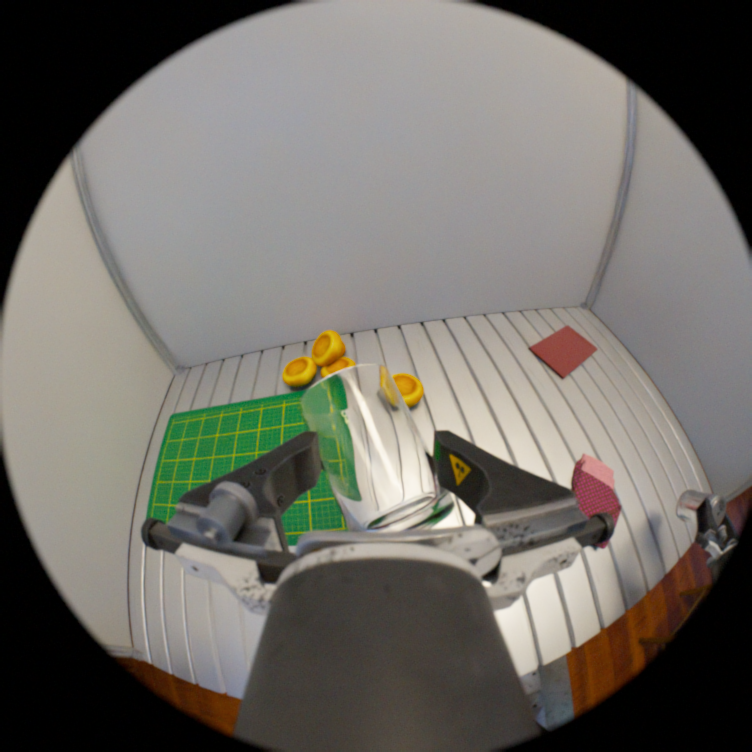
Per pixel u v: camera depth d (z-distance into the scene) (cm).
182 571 28.1
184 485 38.9
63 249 18.5
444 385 51.4
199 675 15.1
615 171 34.5
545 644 19.2
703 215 17.4
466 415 46.5
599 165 34.3
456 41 16.8
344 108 27.5
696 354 30.9
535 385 49.6
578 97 21.7
